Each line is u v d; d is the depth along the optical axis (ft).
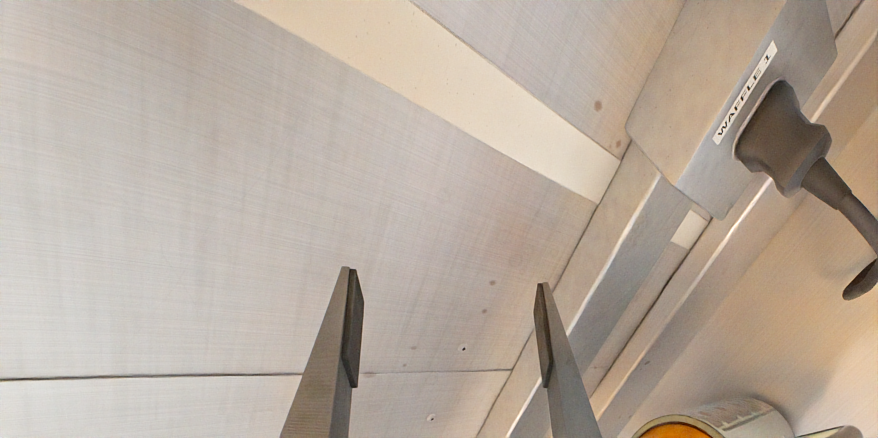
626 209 0.870
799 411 1.455
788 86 0.737
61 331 0.514
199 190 0.501
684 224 1.193
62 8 0.367
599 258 0.921
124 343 0.560
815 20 0.711
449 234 0.731
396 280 0.727
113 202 0.467
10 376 0.513
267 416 0.760
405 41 0.521
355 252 0.653
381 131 0.568
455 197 0.692
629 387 1.567
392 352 0.830
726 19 0.693
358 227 0.631
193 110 0.456
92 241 0.478
